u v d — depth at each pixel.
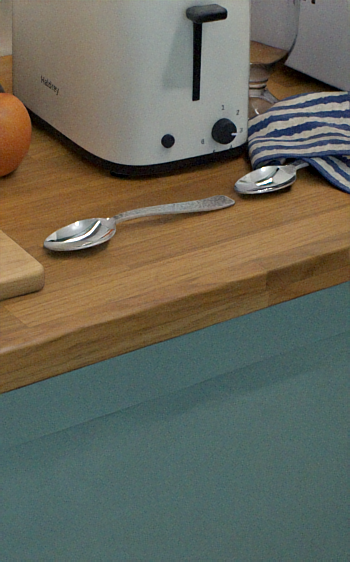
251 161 1.325
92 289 1.104
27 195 1.263
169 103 1.273
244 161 1.348
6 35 1.614
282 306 1.200
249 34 1.308
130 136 1.276
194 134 1.301
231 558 1.306
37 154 1.351
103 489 1.171
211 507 1.261
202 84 1.284
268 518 1.314
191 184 1.295
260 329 1.195
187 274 1.131
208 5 1.240
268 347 1.210
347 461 1.351
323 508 1.358
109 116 1.278
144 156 1.286
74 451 1.135
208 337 1.162
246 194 1.277
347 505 1.379
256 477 1.281
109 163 1.297
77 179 1.299
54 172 1.312
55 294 1.095
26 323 1.052
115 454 1.163
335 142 1.320
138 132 1.275
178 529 1.246
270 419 1.261
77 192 1.272
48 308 1.074
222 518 1.276
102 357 1.074
